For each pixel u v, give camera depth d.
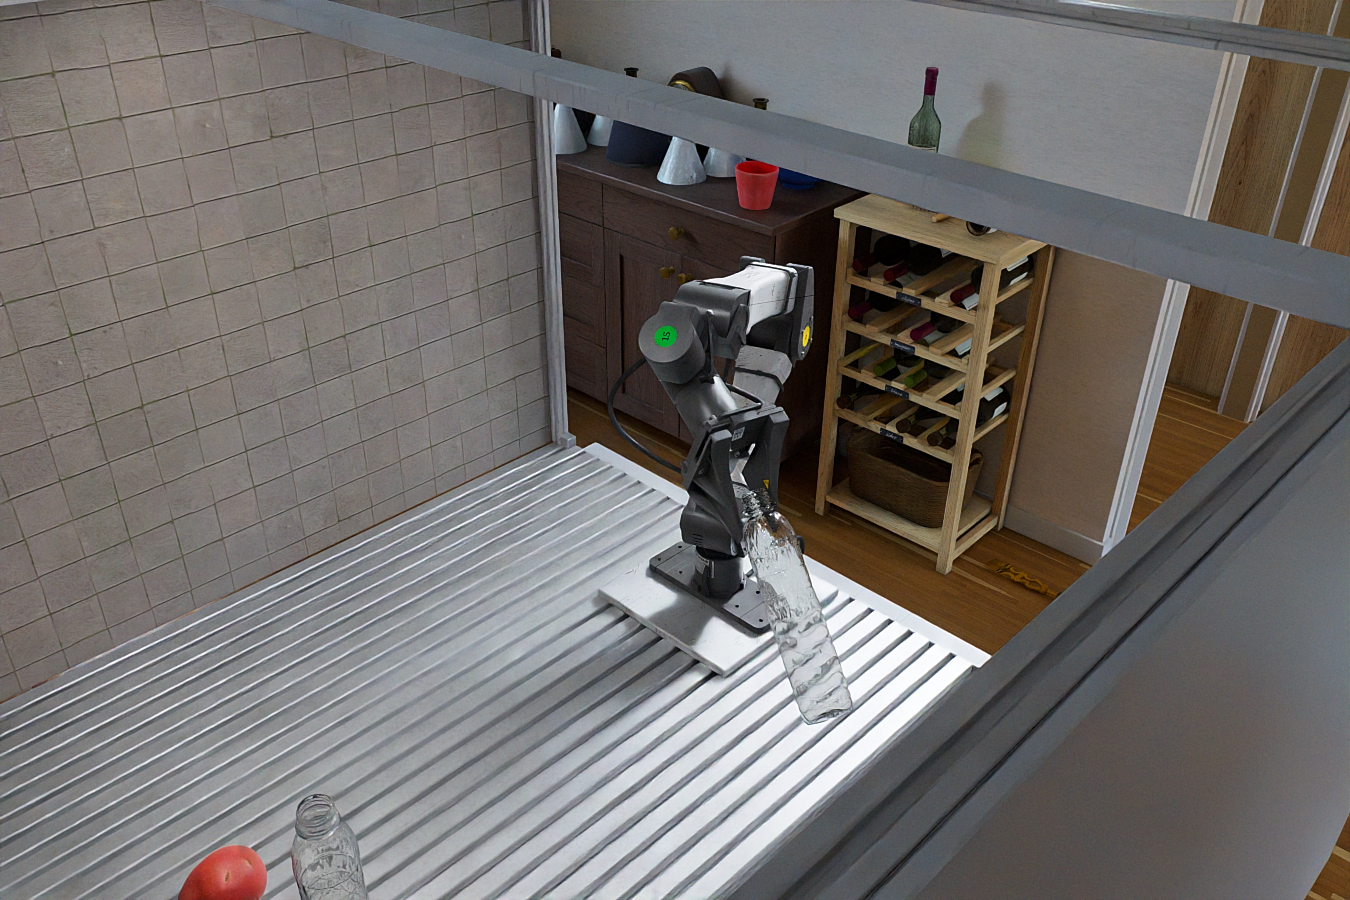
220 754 1.270
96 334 1.260
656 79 3.421
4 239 1.157
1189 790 0.398
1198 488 0.339
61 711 1.336
